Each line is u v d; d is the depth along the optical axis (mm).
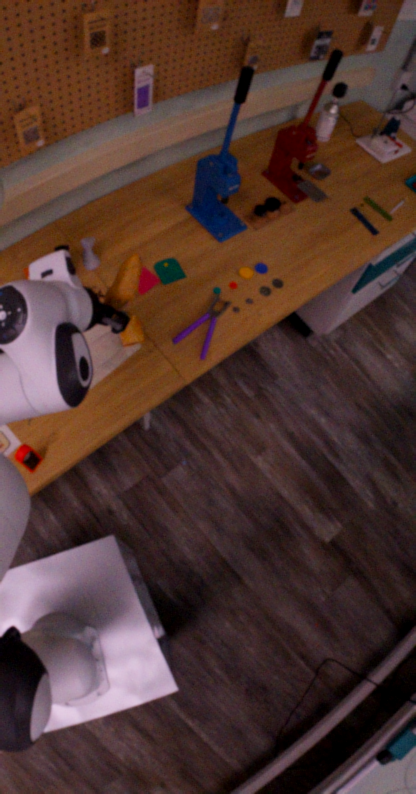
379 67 1594
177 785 1429
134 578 1596
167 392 1114
